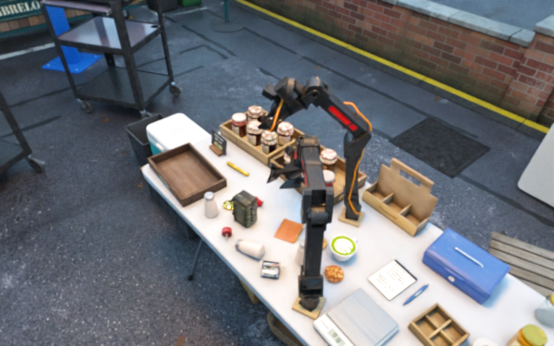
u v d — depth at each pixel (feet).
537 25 10.275
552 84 10.691
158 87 11.221
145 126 8.913
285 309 4.192
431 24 12.669
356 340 3.839
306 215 3.522
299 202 5.419
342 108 4.033
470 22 11.717
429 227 5.150
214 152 6.163
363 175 5.588
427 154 10.320
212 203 4.987
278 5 17.556
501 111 11.820
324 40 15.595
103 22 10.759
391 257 4.760
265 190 5.579
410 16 13.087
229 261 4.647
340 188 5.630
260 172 5.871
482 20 11.884
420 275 4.577
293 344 5.987
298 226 5.057
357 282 4.476
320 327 3.947
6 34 13.957
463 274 4.297
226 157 6.115
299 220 5.166
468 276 4.273
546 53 10.471
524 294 4.430
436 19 12.474
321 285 3.960
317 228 3.566
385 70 13.899
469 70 12.411
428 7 12.663
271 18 17.301
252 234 4.959
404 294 4.379
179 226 8.087
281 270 4.565
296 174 4.293
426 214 5.049
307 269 3.847
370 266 4.649
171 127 7.380
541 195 9.031
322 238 3.651
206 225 5.047
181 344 6.288
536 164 8.817
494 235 6.332
